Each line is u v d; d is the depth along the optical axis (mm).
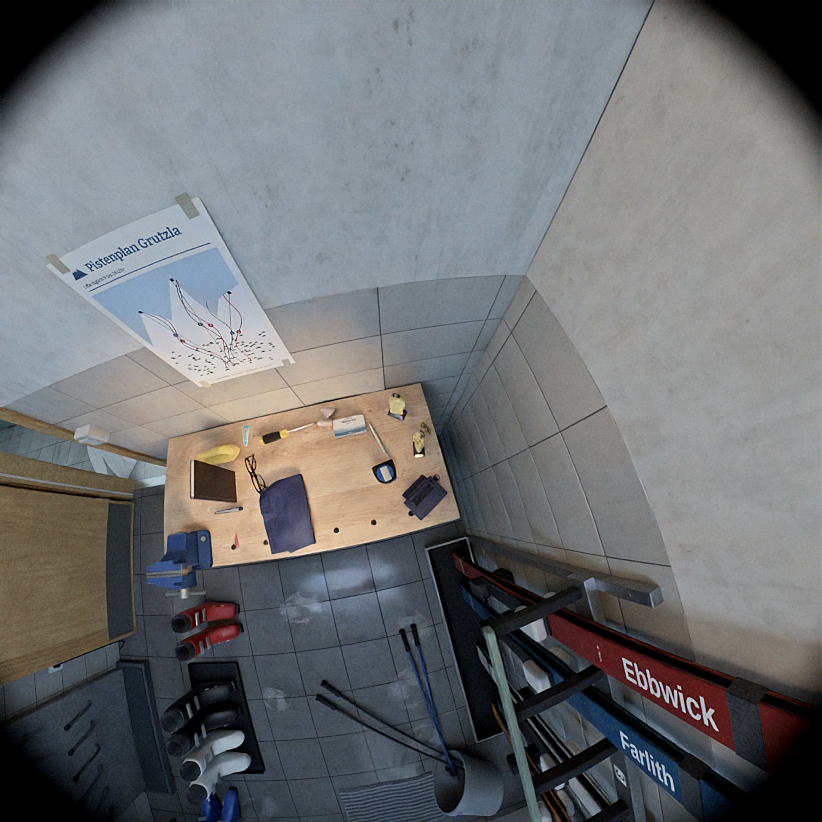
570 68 160
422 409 858
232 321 433
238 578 1316
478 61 160
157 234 241
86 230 191
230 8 85
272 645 1171
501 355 708
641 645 261
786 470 136
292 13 102
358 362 695
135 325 348
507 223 380
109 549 1116
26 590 579
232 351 507
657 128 159
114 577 1082
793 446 129
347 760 900
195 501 700
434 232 379
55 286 222
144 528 1370
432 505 720
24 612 533
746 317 155
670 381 260
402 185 294
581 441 460
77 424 519
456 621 1241
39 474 811
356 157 246
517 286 541
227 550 650
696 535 237
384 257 407
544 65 160
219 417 759
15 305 204
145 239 239
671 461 274
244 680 1061
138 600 1168
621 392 347
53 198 142
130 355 404
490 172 291
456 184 304
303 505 703
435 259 434
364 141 230
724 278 165
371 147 238
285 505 697
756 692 103
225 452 706
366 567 1399
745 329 159
